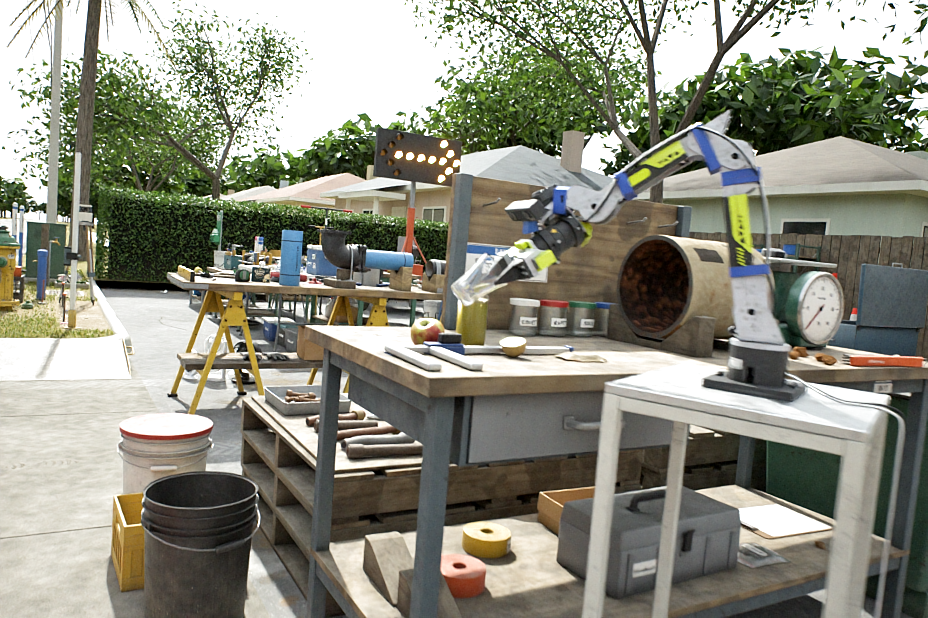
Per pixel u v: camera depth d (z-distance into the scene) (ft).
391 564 5.445
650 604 5.499
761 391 3.719
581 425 4.570
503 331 6.743
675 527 4.865
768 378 3.799
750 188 3.836
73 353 17.097
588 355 5.153
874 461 4.132
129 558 6.797
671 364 5.367
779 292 7.622
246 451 9.317
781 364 3.809
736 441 9.518
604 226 7.399
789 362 6.125
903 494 7.089
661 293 6.988
